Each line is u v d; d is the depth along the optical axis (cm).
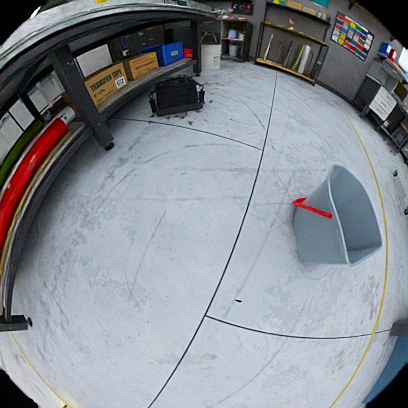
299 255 50.9
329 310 39.1
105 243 54.3
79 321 38.2
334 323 35.5
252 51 175.1
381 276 38.8
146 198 62.7
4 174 44.3
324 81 154.3
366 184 66.7
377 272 40.8
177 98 80.9
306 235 46.6
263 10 78.8
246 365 33.2
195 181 65.7
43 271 45.7
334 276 45.4
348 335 29.8
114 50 102.1
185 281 48.9
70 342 31.6
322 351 29.9
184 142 76.5
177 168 69.0
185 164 69.9
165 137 78.9
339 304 39.2
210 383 29.7
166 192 63.7
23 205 36.2
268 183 65.1
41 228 56.1
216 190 63.7
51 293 41.4
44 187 43.3
